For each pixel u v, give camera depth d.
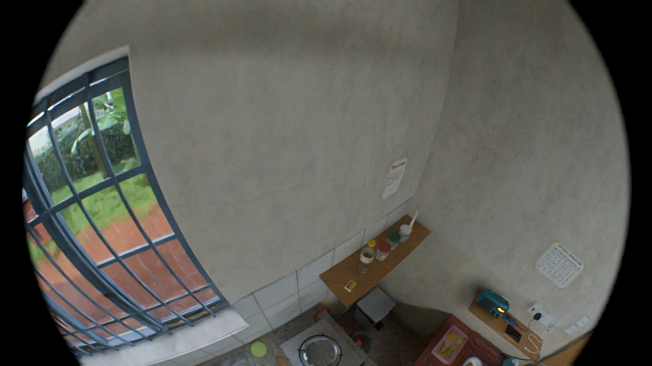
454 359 0.860
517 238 0.735
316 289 1.003
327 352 0.801
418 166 1.060
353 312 1.886
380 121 0.643
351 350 0.844
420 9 0.477
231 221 0.465
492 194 0.826
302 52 0.363
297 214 0.611
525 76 0.506
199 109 0.299
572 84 0.317
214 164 0.370
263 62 0.328
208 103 0.305
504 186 0.760
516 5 0.360
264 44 0.308
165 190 0.319
